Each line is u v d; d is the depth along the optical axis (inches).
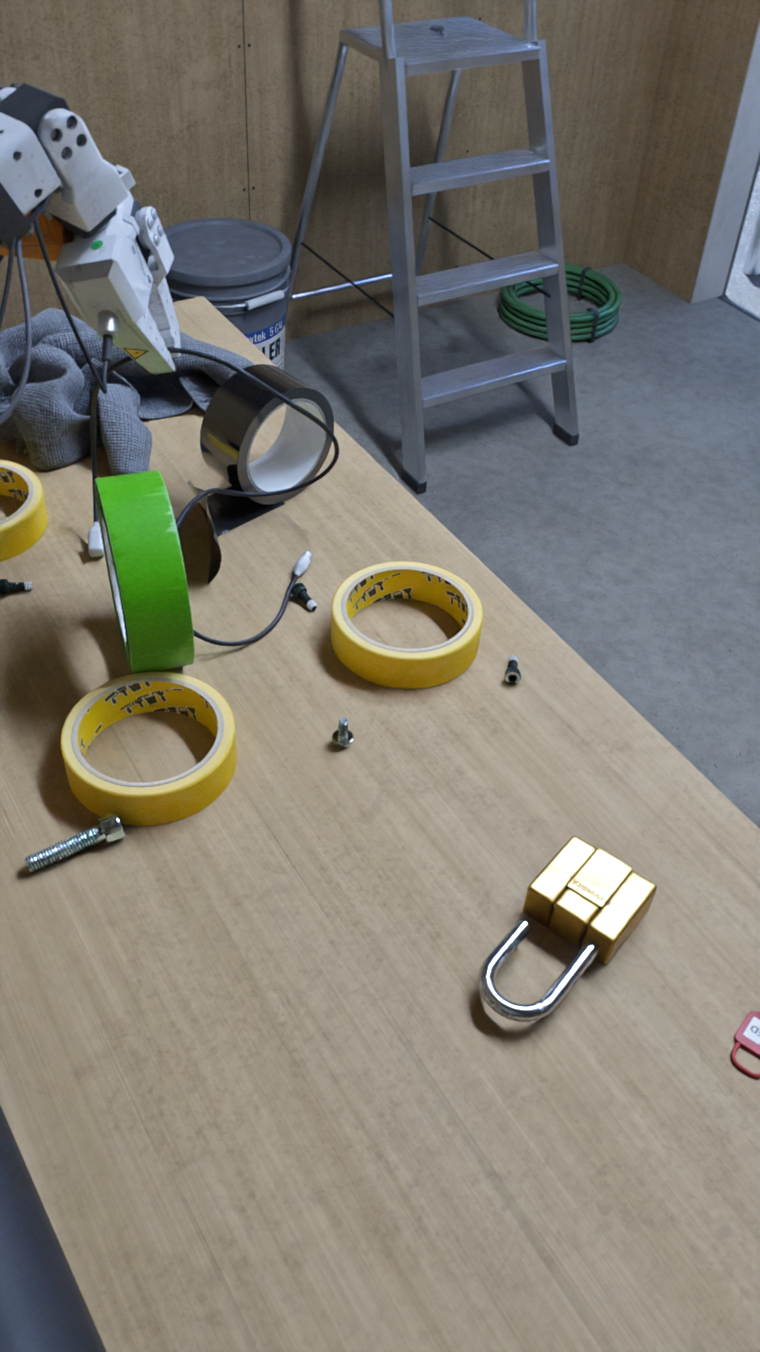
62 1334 13.69
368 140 103.50
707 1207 18.16
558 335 96.06
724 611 84.87
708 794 24.61
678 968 21.40
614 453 100.21
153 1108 18.98
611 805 24.27
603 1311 16.97
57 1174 18.11
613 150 119.20
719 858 23.35
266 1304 16.85
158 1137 18.63
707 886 22.82
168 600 23.78
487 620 28.52
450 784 24.51
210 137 95.54
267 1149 18.56
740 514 94.21
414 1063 19.78
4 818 23.31
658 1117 19.24
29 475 30.61
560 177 117.79
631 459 99.62
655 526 92.42
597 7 107.18
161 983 20.71
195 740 25.13
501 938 21.73
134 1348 16.33
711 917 22.28
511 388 107.79
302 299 110.65
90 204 21.68
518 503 93.94
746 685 79.05
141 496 24.03
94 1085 19.23
